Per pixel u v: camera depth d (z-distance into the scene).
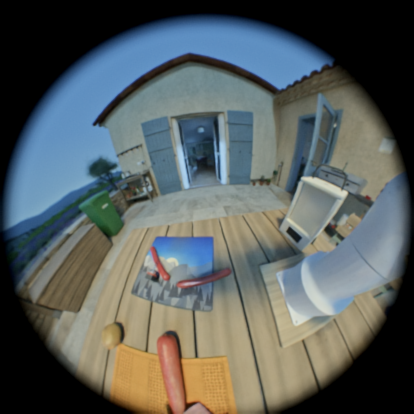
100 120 0.961
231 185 2.772
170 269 0.237
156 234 0.357
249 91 1.096
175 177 2.471
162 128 1.575
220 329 0.118
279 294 0.142
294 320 0.088
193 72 0.782
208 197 2.220
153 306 0.155
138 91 0.862
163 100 1.166
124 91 0.707
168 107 1.305
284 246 0.249
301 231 0.213
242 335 0.102
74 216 2.980
